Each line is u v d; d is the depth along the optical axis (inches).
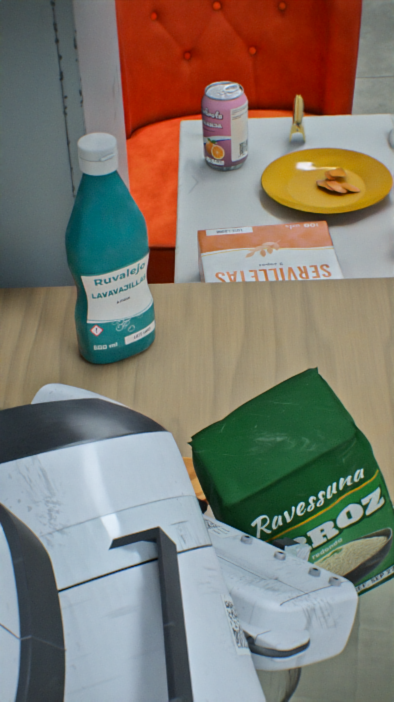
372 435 44.27
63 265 54.32
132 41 100.99
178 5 102.42
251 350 48.44
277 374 47.20
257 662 22.77
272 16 103.20
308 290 51.51
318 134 75.57
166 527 17.27
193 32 103.40
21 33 48.04
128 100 101.18
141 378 47.31
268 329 49.48
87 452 17.09
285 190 69.96
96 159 43.22
